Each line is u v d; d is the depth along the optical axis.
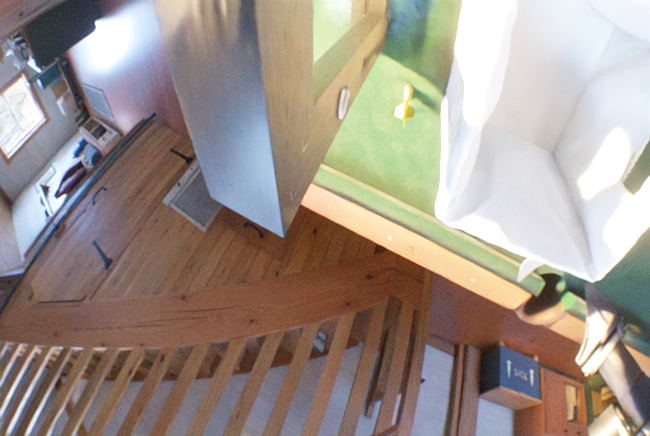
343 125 0.479
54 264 1.295
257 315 1.368
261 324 1.340
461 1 0.257
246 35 0.071
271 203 0.121
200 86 0.095
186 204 1.817
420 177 0.461
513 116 0.287
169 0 0.073
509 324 1.627
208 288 1.431
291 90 0.101
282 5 0.076
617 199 0.136
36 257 1.300
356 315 1.844
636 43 0.099
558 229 0.197
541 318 0.443
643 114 0.104
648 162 0.171
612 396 1.109
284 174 0.116
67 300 1.176
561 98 0.231
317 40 0.397
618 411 0.139
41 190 2.635
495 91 0.145
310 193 0.577
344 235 1.754
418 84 0.360
